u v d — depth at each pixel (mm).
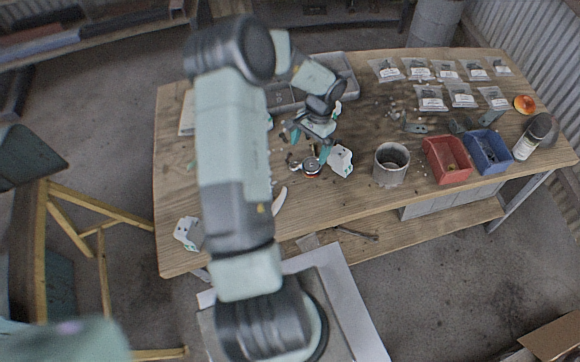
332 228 1369
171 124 715
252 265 329
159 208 634
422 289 1706
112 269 1086
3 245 807
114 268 1093
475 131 1072
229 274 316
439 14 1989
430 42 2208
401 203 923
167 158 682
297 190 807
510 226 2071
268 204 366
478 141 1007
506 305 1849
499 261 1944
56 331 105
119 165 1248
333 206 830
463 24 2331
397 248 1449
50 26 888
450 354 1625
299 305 382
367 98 1009
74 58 1256
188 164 704
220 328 314
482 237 1964
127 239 1166
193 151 721
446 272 1794
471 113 1153
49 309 760
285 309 353
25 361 79
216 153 300
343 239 1370
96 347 114
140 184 1278
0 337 345
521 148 1071
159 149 679
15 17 825
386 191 906
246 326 328
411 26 2185
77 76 1241
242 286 329
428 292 1712
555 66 1855
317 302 519
